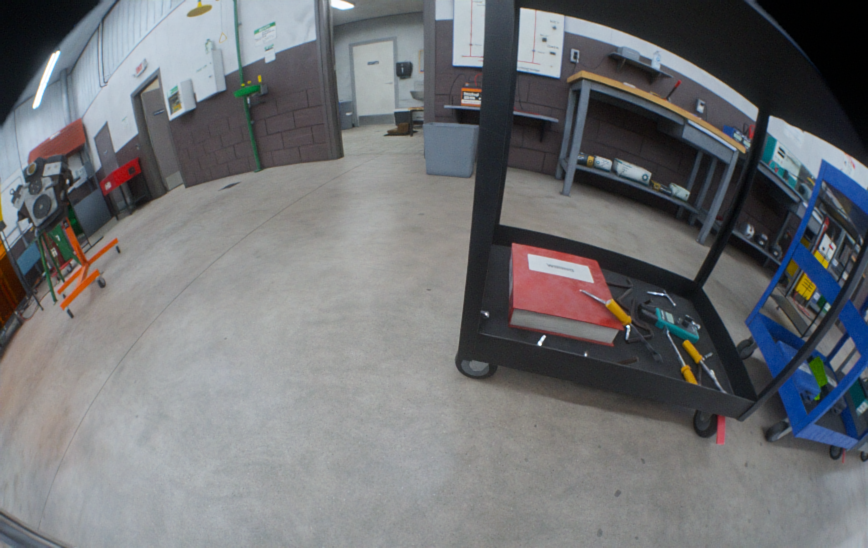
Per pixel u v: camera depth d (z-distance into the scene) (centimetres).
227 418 60.4
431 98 178.6
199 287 98.3
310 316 83.2
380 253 106.2
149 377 67.6
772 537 30.7
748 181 36.1
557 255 71.9
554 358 49.0
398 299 87.6
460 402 64.4
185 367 70.4
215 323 82.7
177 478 49.0
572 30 100.0
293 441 57.6
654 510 45.5
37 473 34.1
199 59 127.0
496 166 28.1
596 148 172.7
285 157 243.6
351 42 348.6
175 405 61.7
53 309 114.1
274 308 86.3
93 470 44.4
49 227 63.5
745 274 128.9
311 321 81.8
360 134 393.3
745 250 164.4
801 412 35.5
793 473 39.7
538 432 59.3
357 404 64.0
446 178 177.0
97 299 106.3
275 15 110.0
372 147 280.2
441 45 138.8
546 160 196.6
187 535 41.2
